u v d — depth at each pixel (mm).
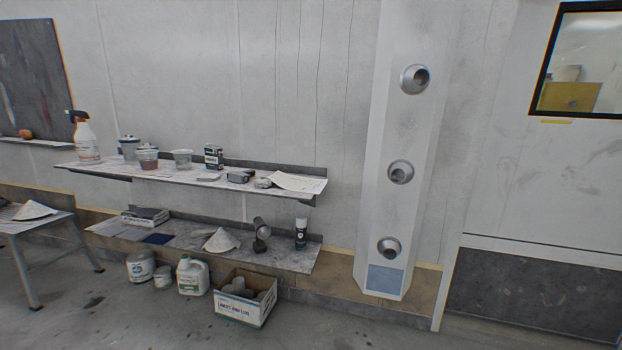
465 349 1334
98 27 1405
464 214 1216
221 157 1302
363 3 1073
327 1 1103
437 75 953
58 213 1618
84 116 1258
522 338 1418
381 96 1063
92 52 1463
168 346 1270
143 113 1497
